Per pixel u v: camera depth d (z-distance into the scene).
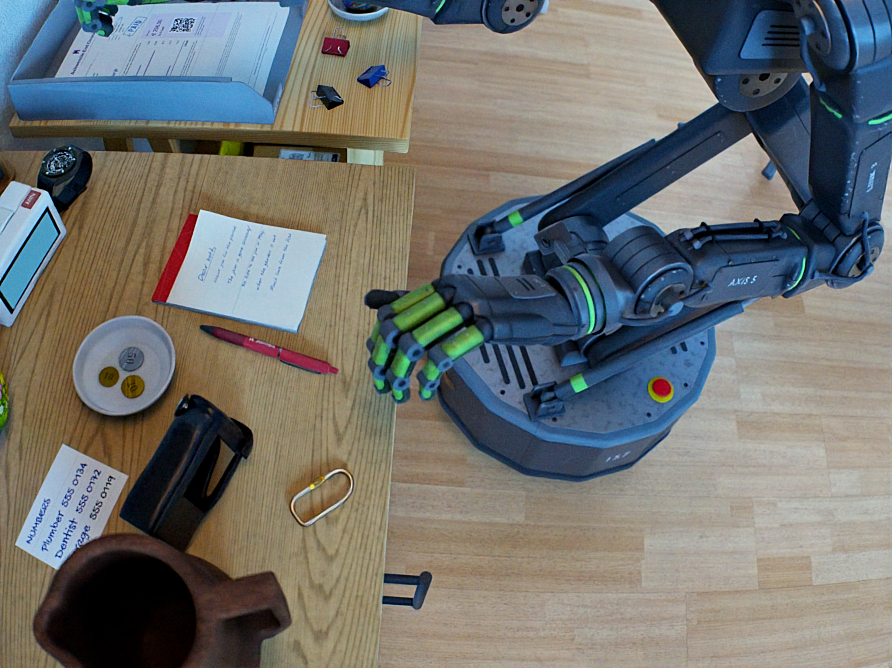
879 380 1.602
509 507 1.384
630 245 0.612
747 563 1.361
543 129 1.876
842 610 1.317
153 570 0.501
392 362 0.553
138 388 0.638
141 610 0.529
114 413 0.605
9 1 0.787
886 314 1.702
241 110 0.821
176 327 0.680
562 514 1.386
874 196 0.662
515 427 1.226
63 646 0.378
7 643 0.512
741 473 1.457
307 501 0.612
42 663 0.510
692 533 1.386
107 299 0.687
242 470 0.619
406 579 0.676
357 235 0.750
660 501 1.414
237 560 0.581
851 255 0.705
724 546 1.376
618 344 1.161
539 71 1.989
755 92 0.724
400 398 0.561
